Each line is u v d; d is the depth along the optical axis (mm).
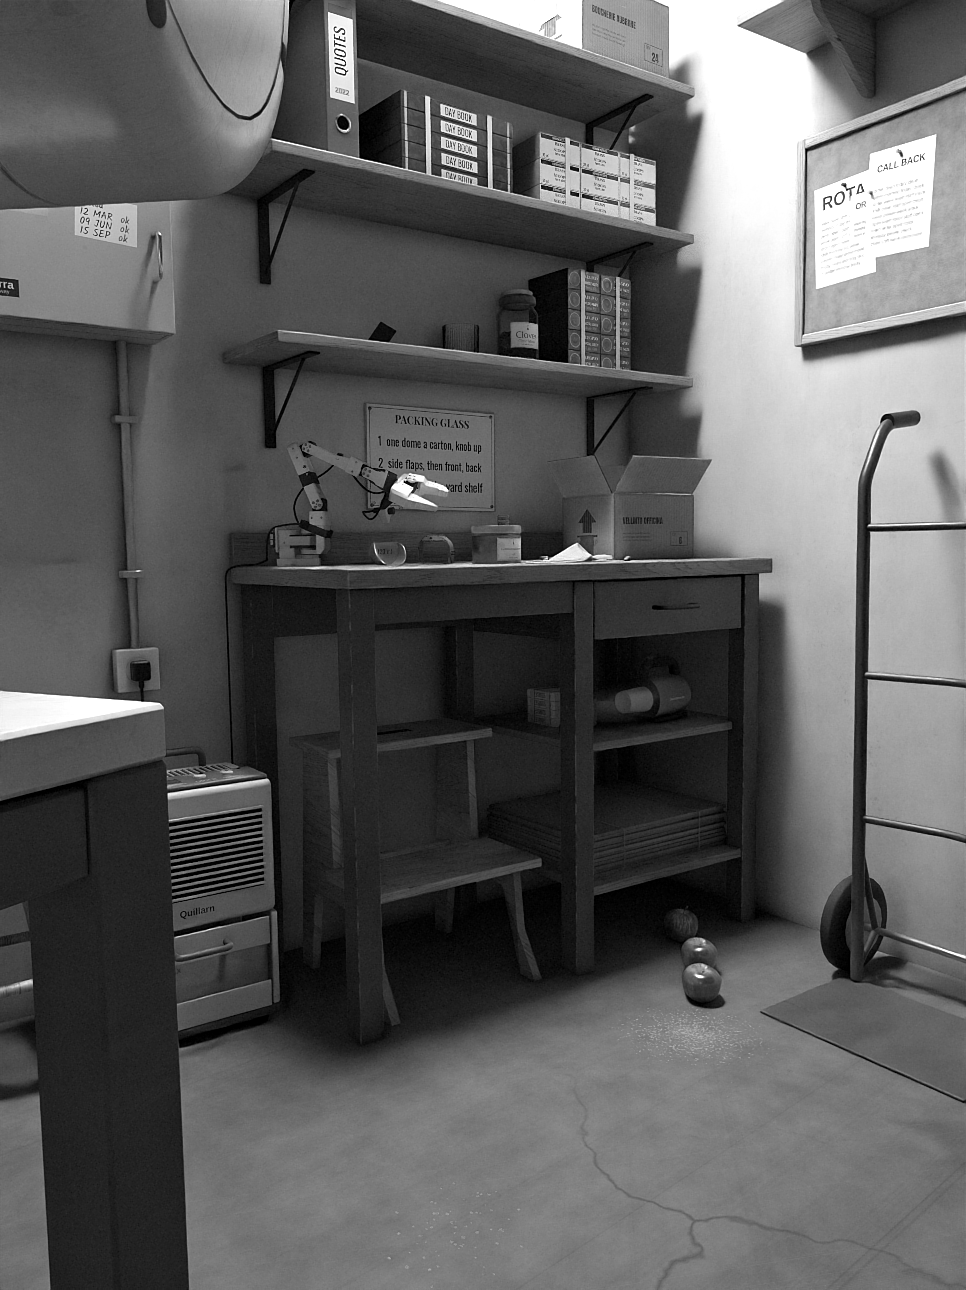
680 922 2354
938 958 2190
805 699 2420
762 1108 1672
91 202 229
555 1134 1606
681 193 2624
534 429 2650
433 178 2116
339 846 2140
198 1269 1315
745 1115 1652
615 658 2783
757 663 2452
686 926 2352
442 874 2082
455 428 2507
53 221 1847
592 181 2412
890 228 2147
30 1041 1935
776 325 2416
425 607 1919
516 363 2268
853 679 2312
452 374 2349
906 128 2105
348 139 2016
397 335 2404
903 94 2124
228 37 219
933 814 2177
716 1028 1950
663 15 2477
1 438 1941
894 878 2262
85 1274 289
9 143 196
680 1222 1394
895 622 2219
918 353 2135
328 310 2301
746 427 2507
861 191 2196
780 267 2396
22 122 191
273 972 1996
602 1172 1507
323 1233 1381
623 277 2784
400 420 2419
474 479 2549
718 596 2367
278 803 2242
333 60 1987
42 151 199
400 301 2403
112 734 276
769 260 2420
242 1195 1465
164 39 184
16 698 306
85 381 2019
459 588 1959
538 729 2398
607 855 2296
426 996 2106
